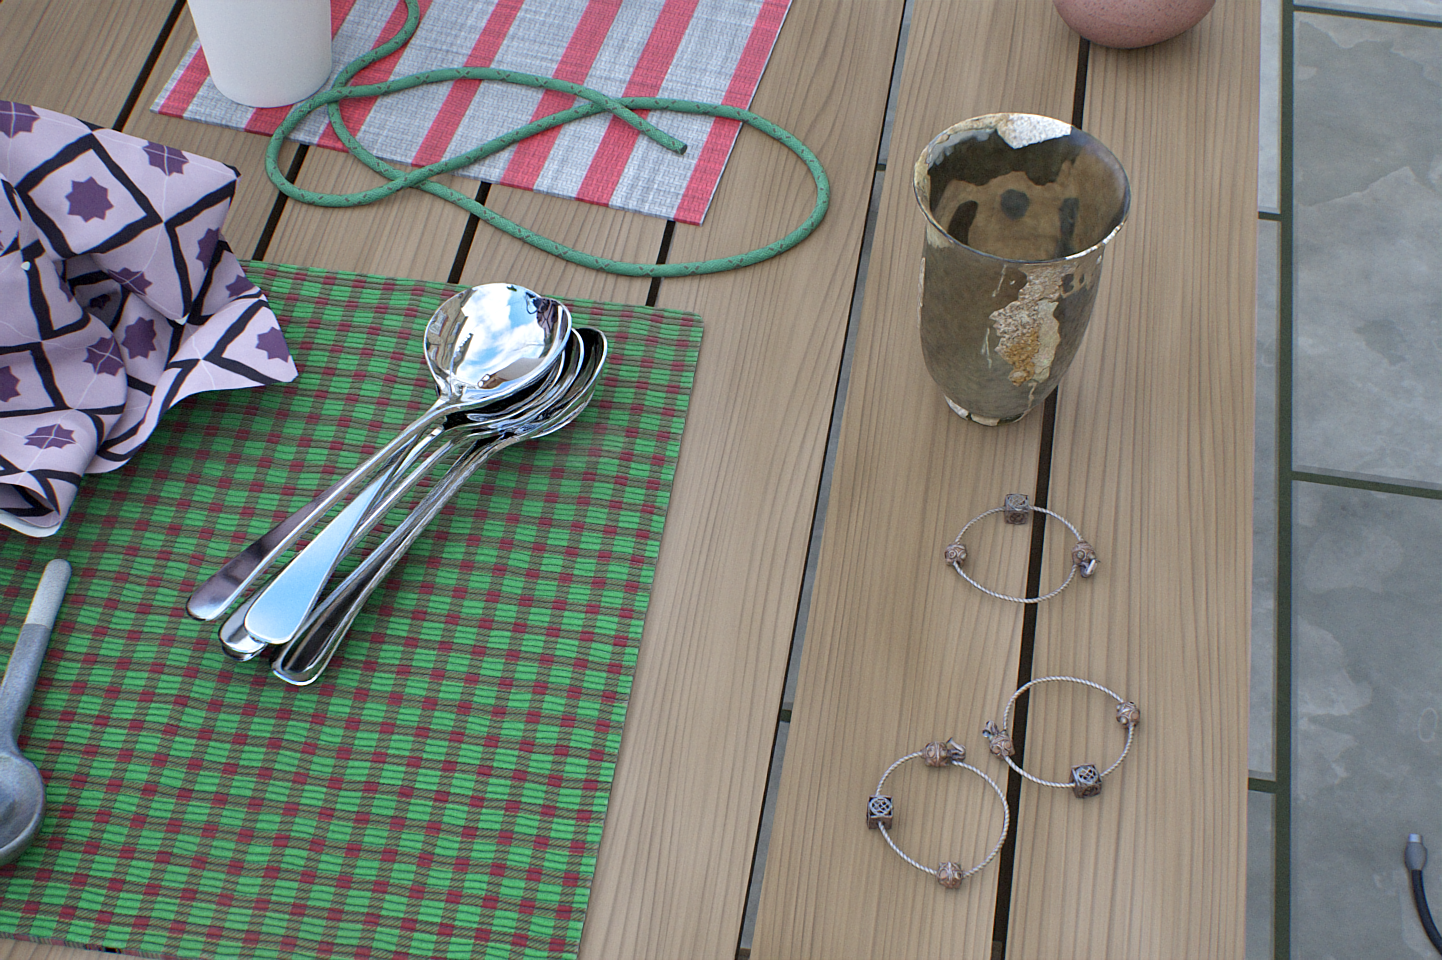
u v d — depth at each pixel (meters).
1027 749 0.819
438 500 0.857
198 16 0.993
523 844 0.785
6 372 0.879
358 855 0.781
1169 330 0.953
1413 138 2.130
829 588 0.863
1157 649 0.848
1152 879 0.786
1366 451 1.881
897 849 0.785
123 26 1.063
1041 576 0.869
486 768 0.804
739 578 0.865
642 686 0.832
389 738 0.811
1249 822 1.651
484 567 0.861
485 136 1.017
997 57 1.063
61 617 0.842
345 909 0.768
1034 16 1.083
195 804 0.792
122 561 0.859
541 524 0.875
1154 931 0.773
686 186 0.999
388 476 0.846
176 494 0.880
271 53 0.998
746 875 0.783
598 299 0.957
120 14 1.068
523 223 0.985
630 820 0.796
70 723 0.812
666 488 0.888
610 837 0.792
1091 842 0.795
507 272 0.966
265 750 0.807
